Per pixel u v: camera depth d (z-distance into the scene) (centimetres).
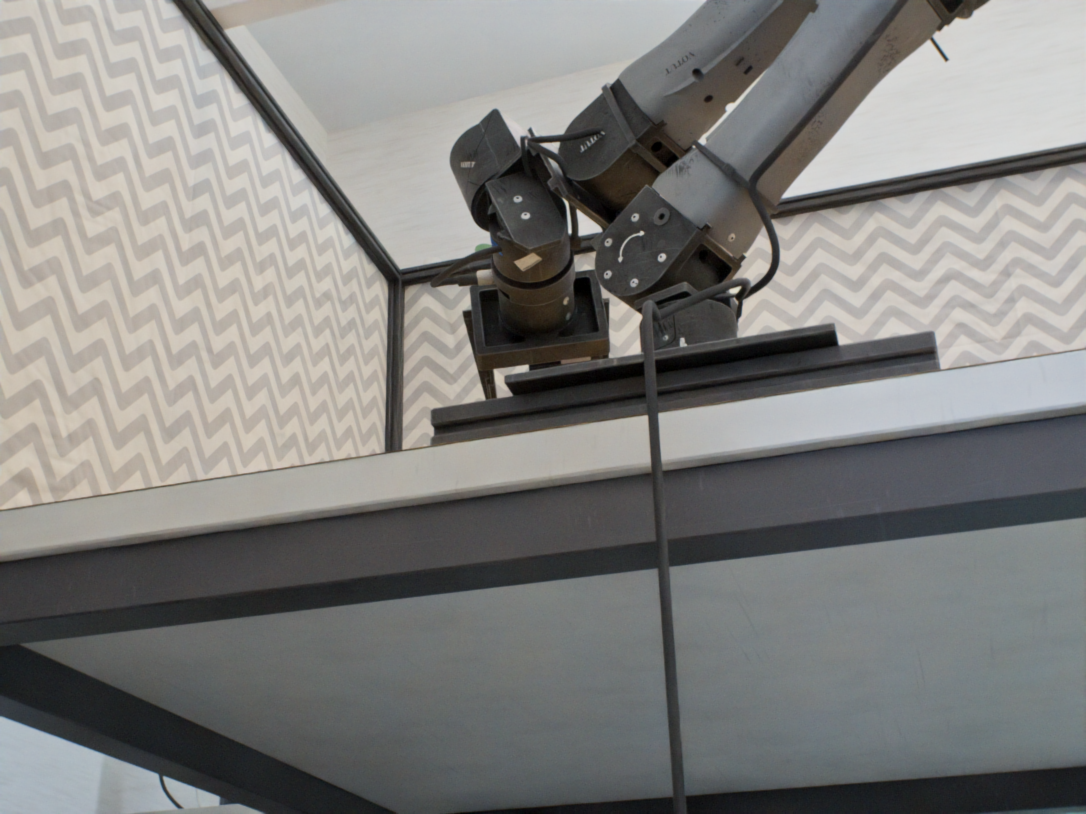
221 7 159.2
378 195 326.0
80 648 106.0
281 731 131.2
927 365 75.2
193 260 151.1
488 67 318.5
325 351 182.7
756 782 156.8
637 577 93.4
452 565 78.8
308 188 185.2
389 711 125.0
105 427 129.6
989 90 282.9
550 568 79.0
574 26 306.7
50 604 86.1
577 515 77.7
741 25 92.1
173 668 111.4
